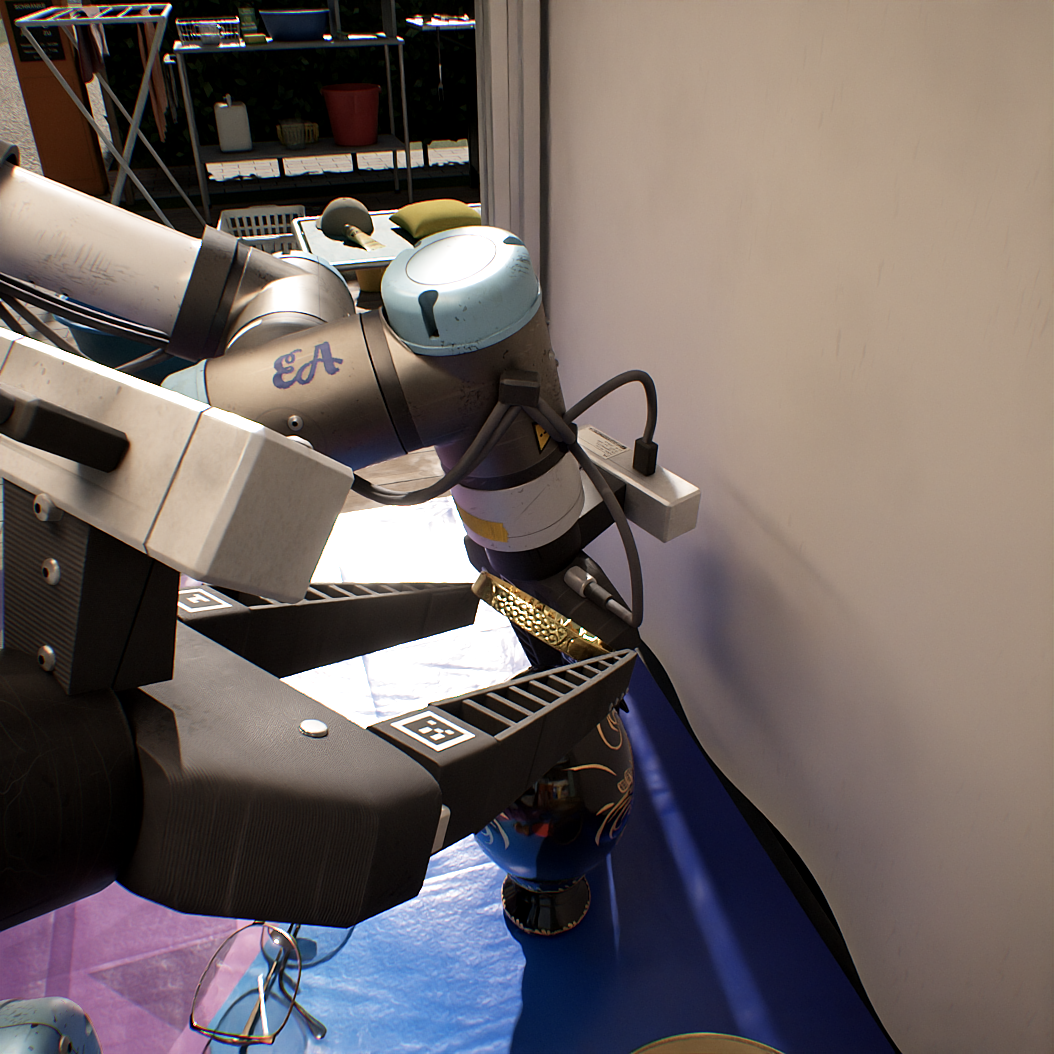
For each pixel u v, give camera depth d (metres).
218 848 0.164
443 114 5.475
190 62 4.977
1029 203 0.299
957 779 0.377
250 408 0.361
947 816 0.386
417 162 5.858
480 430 0.377
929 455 0.372
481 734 0.211
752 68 0.434
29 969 0.486
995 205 0.316
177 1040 0.454
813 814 0.520
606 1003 0.469
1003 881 0.360
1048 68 0.284
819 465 0.449
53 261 0.416
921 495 0.381
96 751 0.159
